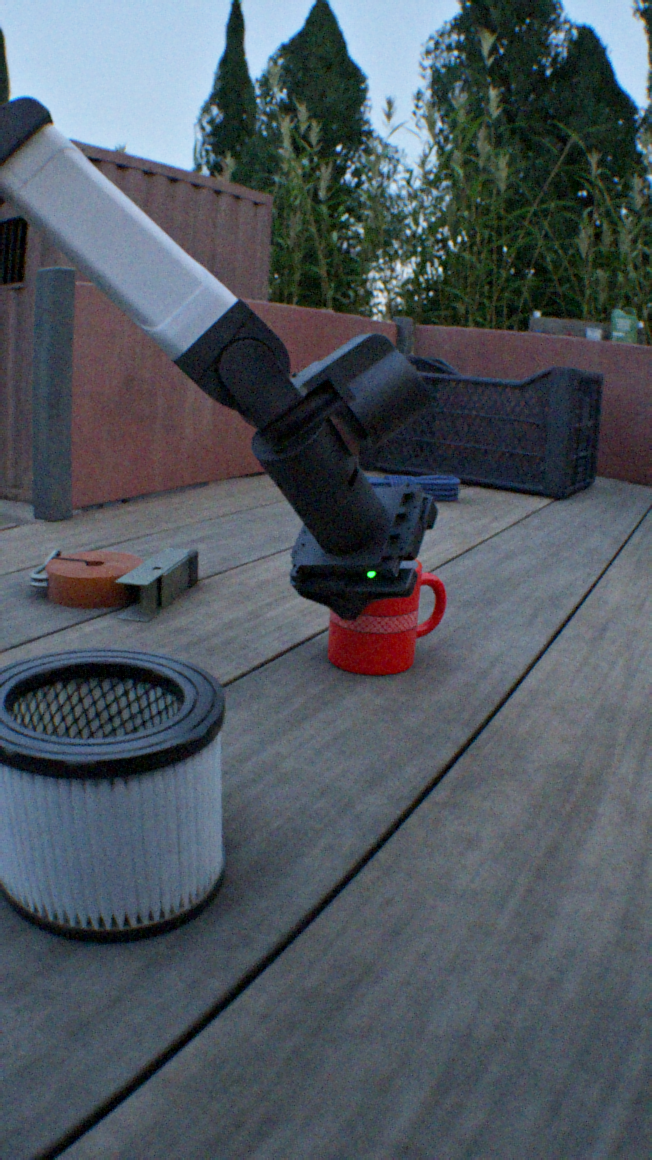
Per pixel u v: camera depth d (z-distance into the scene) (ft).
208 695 1.236
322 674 2.236
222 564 3.335
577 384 5.314
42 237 14.928
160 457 4.824
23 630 2.443
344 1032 0.960
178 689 1.274
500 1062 0.893
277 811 1.535
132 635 2.461
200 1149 0.741
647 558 3.853
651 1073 0.834
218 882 1.249
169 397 4.779
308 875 1.331
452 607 2.896
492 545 3.928
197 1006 0.996
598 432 6.223
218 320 1.528
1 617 2.549
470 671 2.296
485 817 1.529
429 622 2.374
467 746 1.885
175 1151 0.733
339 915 1.224
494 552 3.782
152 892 1.117
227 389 1.584
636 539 4.309
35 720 1.302
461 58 25.847
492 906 1.246
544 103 25.639
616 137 24.284
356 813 1.539
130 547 3.554
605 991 1.016
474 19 26.224
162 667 1.335
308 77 30.097
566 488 5.475
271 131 29.773
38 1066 0.839
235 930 1.173
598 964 1.080
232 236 19.579
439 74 26.228
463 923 1.203
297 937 1.168
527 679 2.247
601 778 1.678
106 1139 0.736
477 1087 0.850
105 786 1.033
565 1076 0.854
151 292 1.504
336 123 29.695
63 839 1.051
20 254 26.217
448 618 2.769
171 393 4.788
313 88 29.841
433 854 1.403
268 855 1.386
